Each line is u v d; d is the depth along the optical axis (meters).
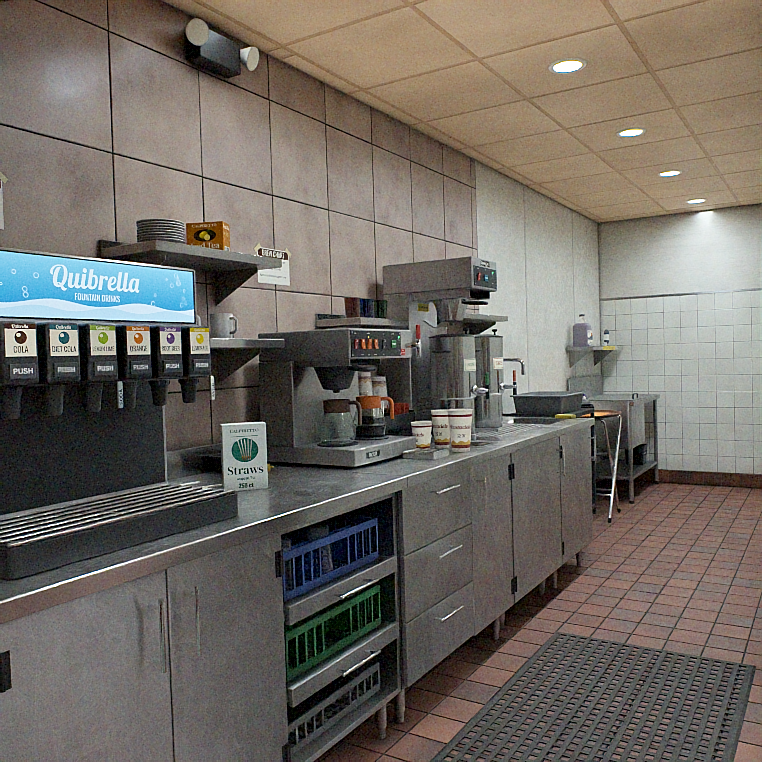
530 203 5.740
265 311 3.050
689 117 4.081
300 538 2.389
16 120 2.122
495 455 3.134
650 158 4.937
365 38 2.951
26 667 1.337
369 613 2.565
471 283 3.430
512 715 2.629
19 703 1.324
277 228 3.121
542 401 4.906
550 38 3.000
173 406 2.621
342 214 3.537
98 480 1.871
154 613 1.591
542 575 3.695
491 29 2.901
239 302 2.917
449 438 3.196
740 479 6.787
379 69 3.275
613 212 6.832
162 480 2.049
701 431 6.946
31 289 1.563
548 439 3.717
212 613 1.739
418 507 2.603
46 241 2.201
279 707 1.944
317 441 2.921
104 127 2.381
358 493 2.232
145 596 1.571
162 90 2.590
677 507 6.019
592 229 7.217
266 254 3.056
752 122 4.201
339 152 3.520
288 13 2.716
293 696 1.998
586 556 4.666
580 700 2.725
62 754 1.396
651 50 3.149
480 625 3.046
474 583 3.000
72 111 2.280
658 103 3.834
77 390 1.821
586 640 3.292
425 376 3.755
